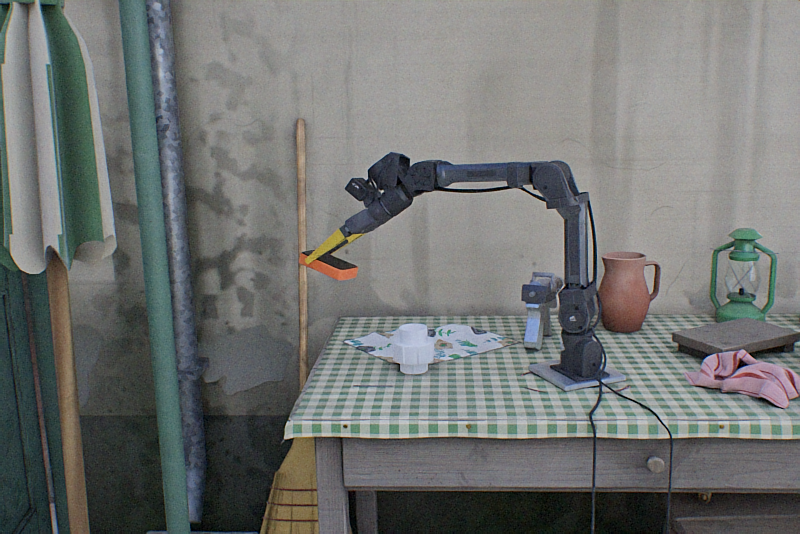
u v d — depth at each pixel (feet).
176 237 6.804
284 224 7.077
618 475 4.891
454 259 7.058
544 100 6.736
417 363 5.493
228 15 6.733
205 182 7.038
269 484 7.600
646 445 4.841
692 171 6.790
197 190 7.053
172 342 4.593
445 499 7.533
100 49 6.850
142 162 4.334
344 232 5.623
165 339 4.550
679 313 7.048
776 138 6.697
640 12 6.551
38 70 4.747
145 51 4.245
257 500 7.641
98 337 7.388
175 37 6.795
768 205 6.814
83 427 7.583
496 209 6.947
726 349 5.506
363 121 6.854
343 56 6.751
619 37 6.599
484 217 6.967
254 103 6.873
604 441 4.851
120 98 6.926
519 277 7.060
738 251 6.261
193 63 6.831
